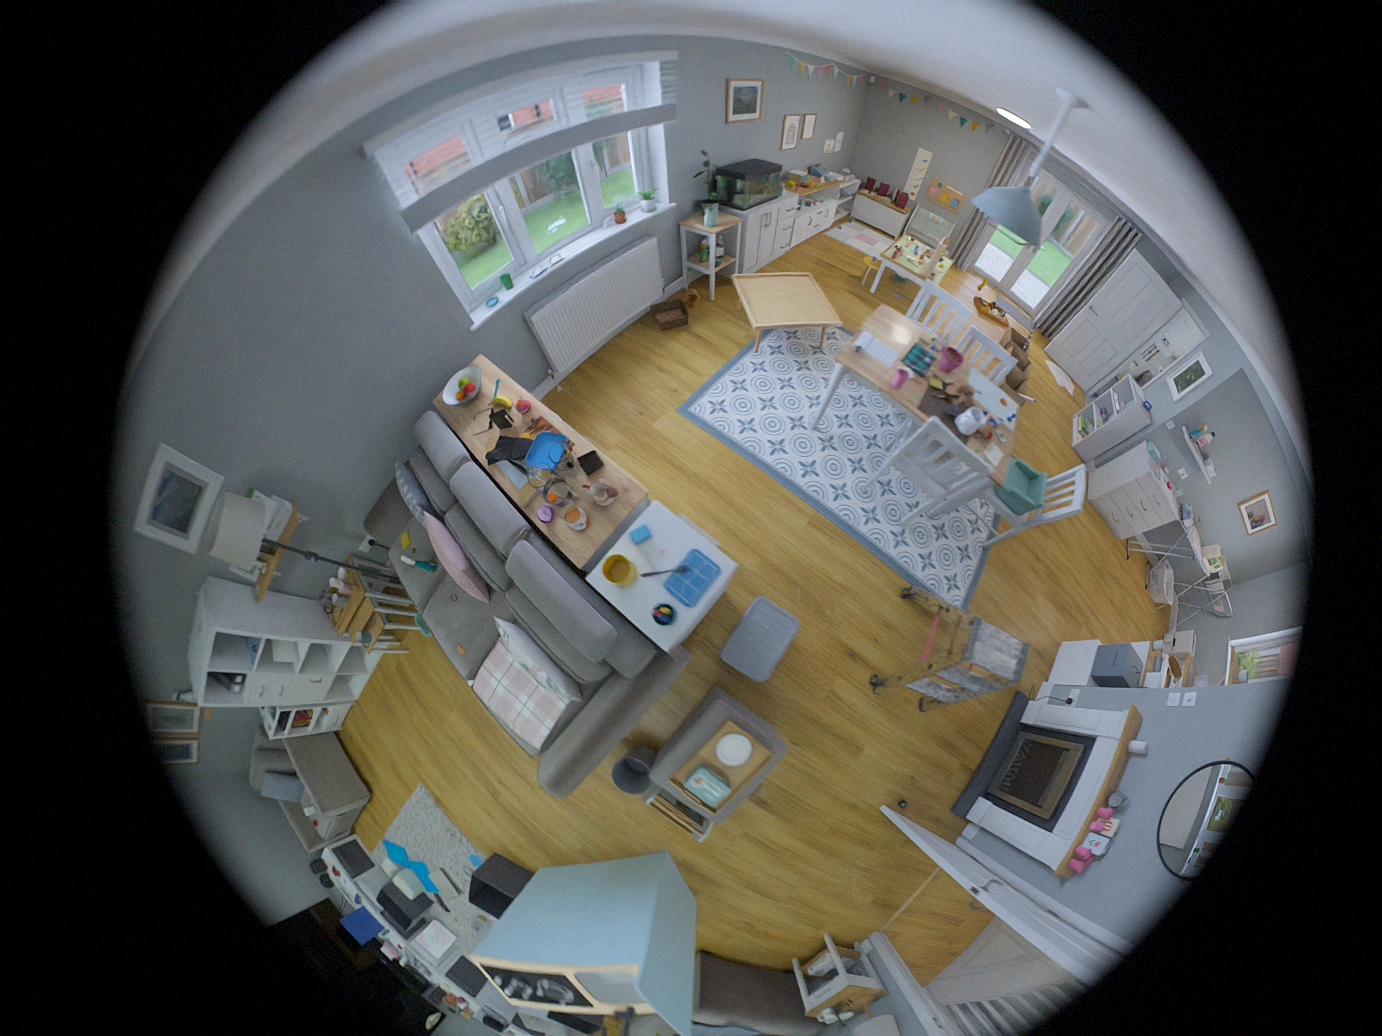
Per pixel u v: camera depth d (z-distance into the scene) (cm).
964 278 330.9
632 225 189.0
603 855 142.3
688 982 62.5
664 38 72.6
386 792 137.8
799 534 210.8
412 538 160.6
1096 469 220.6
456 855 127.4
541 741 128.1
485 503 121.8
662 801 149.5
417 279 107.3
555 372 230.6
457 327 147.3
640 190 187.3
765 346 261.7
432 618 146.8
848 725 172.5
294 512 96.2
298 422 87.6
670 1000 46.2
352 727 152.2
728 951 112.8
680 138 152.3
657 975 55.7
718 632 191.8
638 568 115.6
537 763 162.1
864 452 230.2
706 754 132.5
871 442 233.1
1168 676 93.2
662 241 226.8
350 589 138.8
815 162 268.7
